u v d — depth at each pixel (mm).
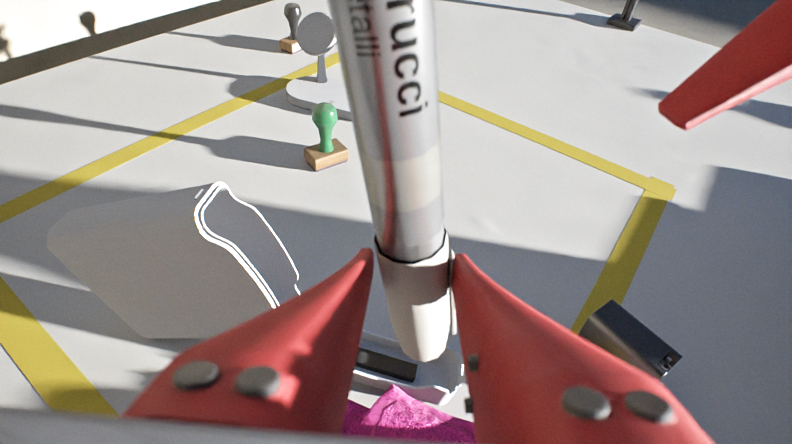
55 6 744
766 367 373
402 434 290
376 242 107
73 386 321
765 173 591
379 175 82
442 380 344
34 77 641
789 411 345
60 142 532
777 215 526
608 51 860
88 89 625
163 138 551
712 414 340
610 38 913
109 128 559
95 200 464
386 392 314
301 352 52
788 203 546
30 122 558
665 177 566
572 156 584
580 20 980
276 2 926
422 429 294
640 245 471
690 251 470
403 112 72
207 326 315
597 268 443
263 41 779
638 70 805
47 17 742
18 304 366
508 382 54
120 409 312
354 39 64
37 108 582
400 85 69
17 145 522
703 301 422
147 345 350
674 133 649
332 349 59
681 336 391
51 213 446
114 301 318
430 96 74
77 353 340
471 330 78
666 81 780
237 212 277
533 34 895
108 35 833
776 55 92
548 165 566
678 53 884
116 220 264
